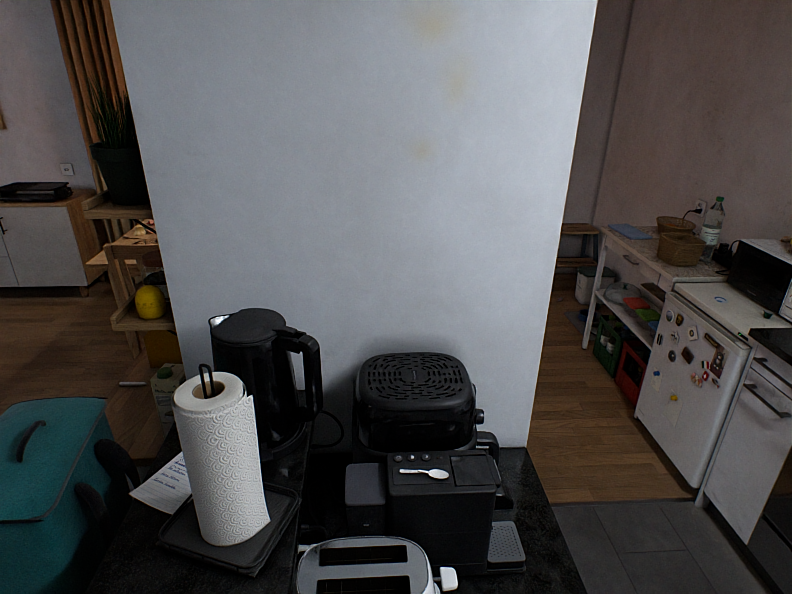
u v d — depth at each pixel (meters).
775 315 2.077
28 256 3.841
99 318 3.761
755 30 2.587
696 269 2.475
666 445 2.399
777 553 1.785
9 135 3.879
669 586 1.893
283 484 0.899
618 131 3.996
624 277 3.937
